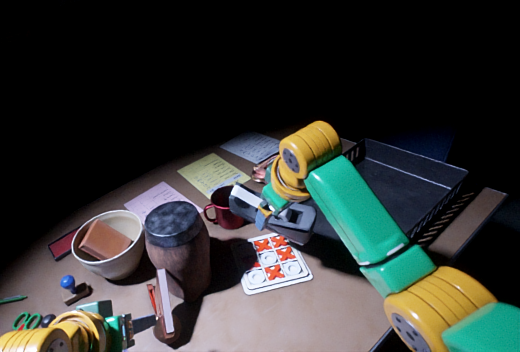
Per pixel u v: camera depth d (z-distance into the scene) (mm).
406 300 287
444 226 701
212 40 2975
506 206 1617
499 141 1870
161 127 3046
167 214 628
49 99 2383
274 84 3113
